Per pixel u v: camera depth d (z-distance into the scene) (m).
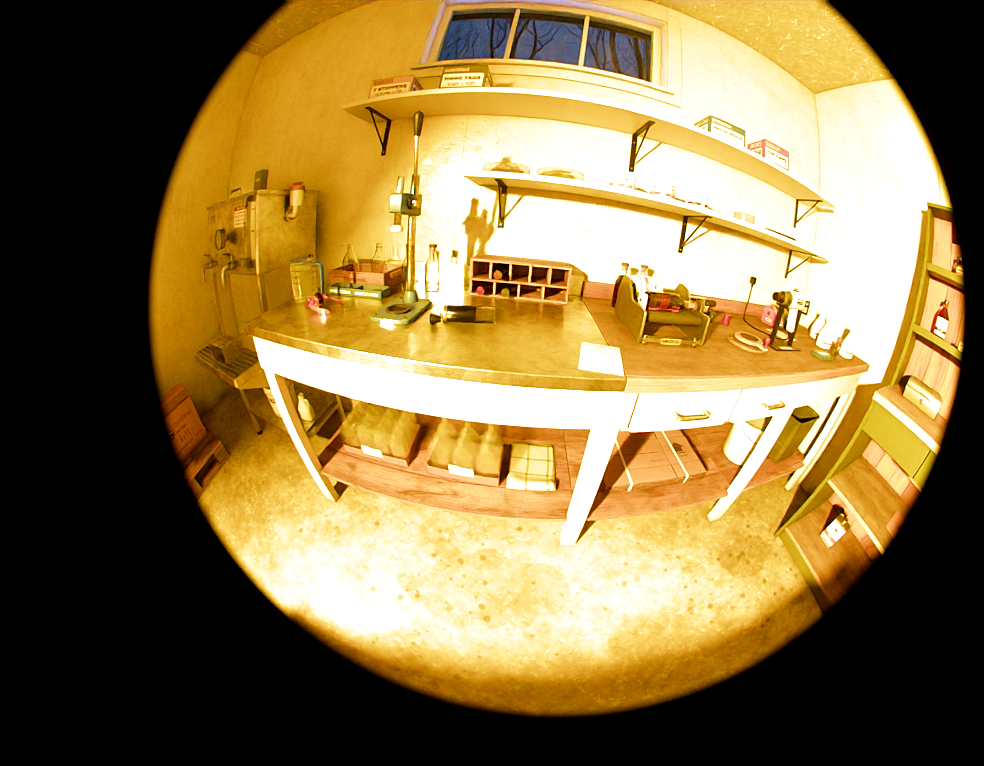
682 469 1.035
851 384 0.785
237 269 0.587
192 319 0.621
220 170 0.660
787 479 1.114
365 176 0.998
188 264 0.550
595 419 0.649
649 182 1.113
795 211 1.175
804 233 1.226
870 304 0.805
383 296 0.881
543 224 1.145
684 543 0.859
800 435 0.985
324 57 0.699
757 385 0.638
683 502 0.900
